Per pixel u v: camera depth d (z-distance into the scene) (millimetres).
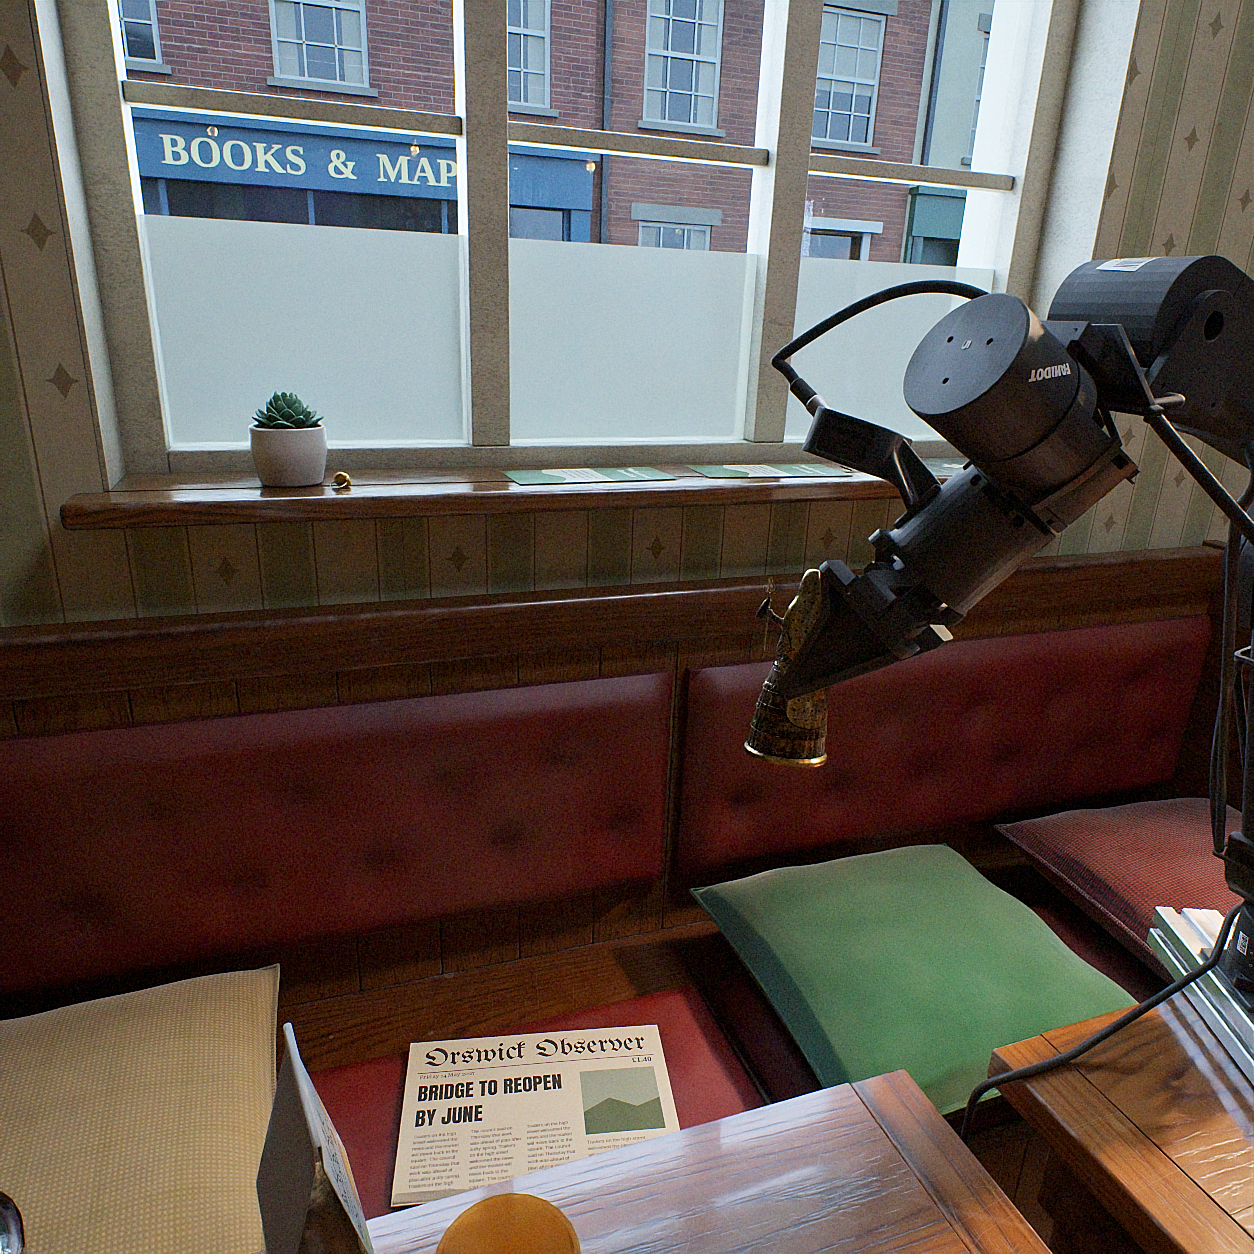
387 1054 1086
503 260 1124
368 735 1030
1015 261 1372
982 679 1325
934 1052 927
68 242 880
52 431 925
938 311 1394
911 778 1353
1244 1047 691
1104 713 1439
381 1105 967
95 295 968
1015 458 403
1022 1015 973
